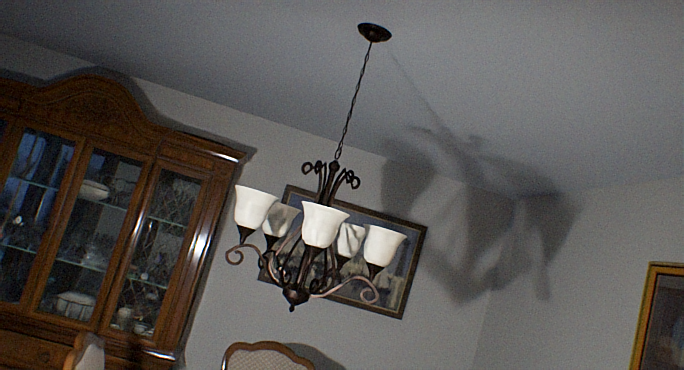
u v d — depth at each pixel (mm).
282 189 4075
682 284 2429
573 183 3389
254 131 4070
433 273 4225
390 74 2452
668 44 1584
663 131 2209
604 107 2143
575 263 3316
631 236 2903
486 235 4318
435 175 4281
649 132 2260
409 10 1824
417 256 4172
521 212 4194
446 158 3688
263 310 3993
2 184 3394
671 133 2206
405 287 4150
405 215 4219
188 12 2412
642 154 2538
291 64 2702
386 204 4200
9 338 3295
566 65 1890
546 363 3295
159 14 2540
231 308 3957
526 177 3576
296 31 2275
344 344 4075
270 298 4007
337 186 2002
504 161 3344
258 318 3984
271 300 4008
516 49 1880
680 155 2414
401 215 4214
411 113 2929
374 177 4198
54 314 3397
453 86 2378
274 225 2091
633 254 2846
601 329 2911
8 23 3484
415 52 2142
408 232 4187
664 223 2698
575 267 3304
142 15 2620
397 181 4227
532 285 3719
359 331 4100
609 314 2885
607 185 3216
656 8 1435
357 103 3030
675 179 2717
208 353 3909
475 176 3972
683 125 2099
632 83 1882
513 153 3121
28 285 3374
